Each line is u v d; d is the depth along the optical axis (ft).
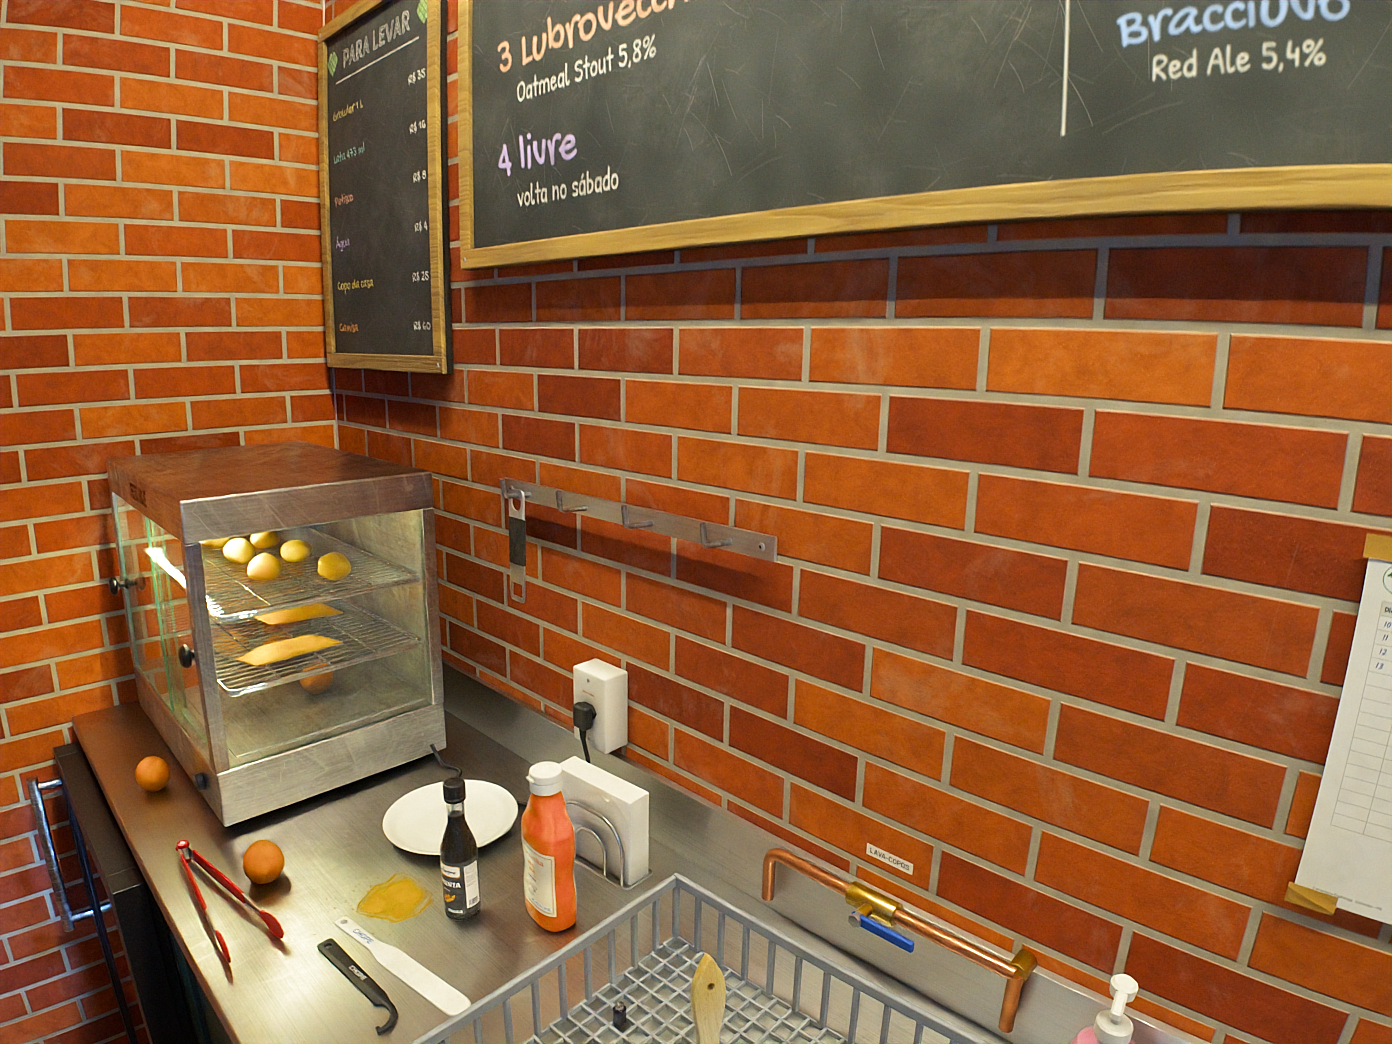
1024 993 2.596
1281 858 2.045
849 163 2.641
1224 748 2.129
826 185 2.714
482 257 4.128
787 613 3.157
